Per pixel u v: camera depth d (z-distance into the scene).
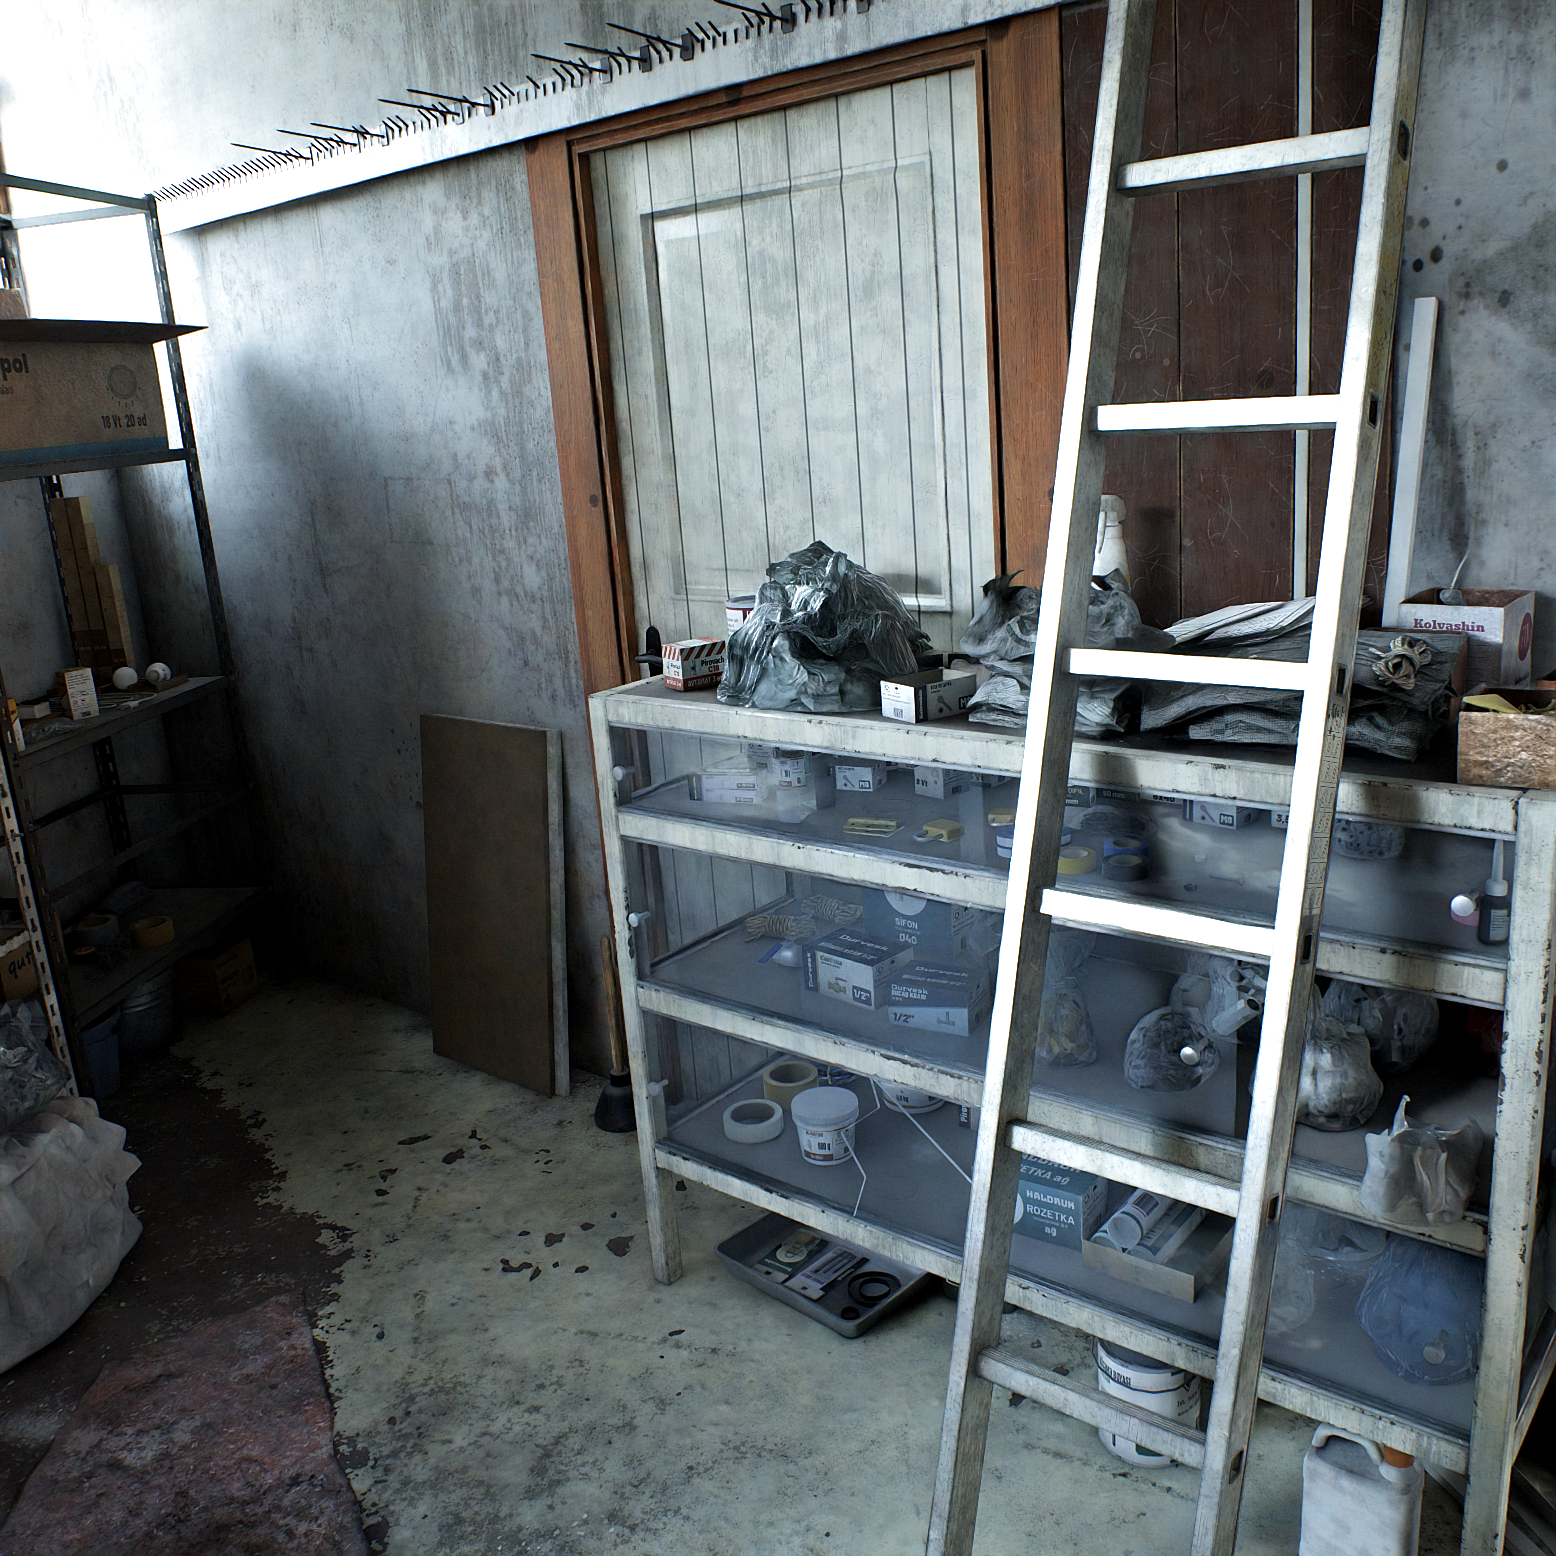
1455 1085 1.856
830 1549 1.932
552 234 2.761
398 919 3.744
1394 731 1.559
